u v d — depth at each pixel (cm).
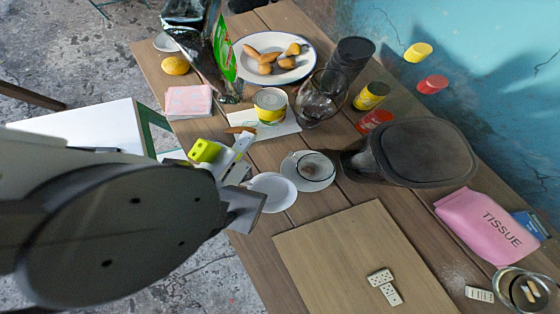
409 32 87.6
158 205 6.4
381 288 33.2
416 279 34.2
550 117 63.9
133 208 5.7
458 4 67.7
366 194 40.1
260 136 44.4
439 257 36.1
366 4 98.1
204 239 8.3
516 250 31.3
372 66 87.4
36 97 114.7
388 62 106.4
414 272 34.6
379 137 26.7
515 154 78.7
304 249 35.9
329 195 40.1
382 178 27.1
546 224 64.9
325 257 35.5
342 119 45.9
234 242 37.2
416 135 26.2
